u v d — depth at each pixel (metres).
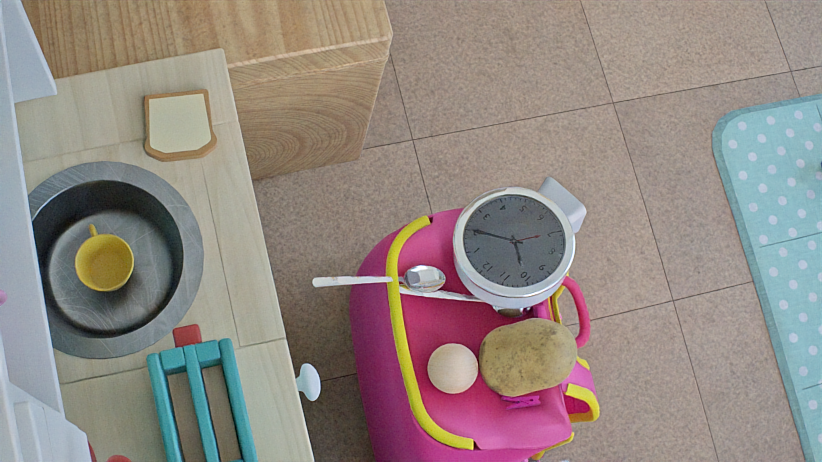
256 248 0.966
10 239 0.661
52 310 0.966
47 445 0.494
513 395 1.107
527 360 1.085
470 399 1.135
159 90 0.995
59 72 1.125
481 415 1.130
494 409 1.135
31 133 0.970
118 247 0.984
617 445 1.493
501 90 1.615
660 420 1.509
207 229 0.966
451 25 1.634
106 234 0.968
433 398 1.124
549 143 1.601
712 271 1.578
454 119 1.594
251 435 0.848
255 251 0.966
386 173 1.560
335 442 1.451
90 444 0.901
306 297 1.499
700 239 1.589
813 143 1.643
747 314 1.567
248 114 1.291
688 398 1.523
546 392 1.140
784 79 1.679
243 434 0.846
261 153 1.433
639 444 1.497
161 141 0.971
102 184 0.972
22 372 0.640
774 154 1.629
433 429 1.099
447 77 1.611
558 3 1.666
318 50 1.166
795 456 1.517
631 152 1.613
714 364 1.540
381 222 1.540
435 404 1.122
